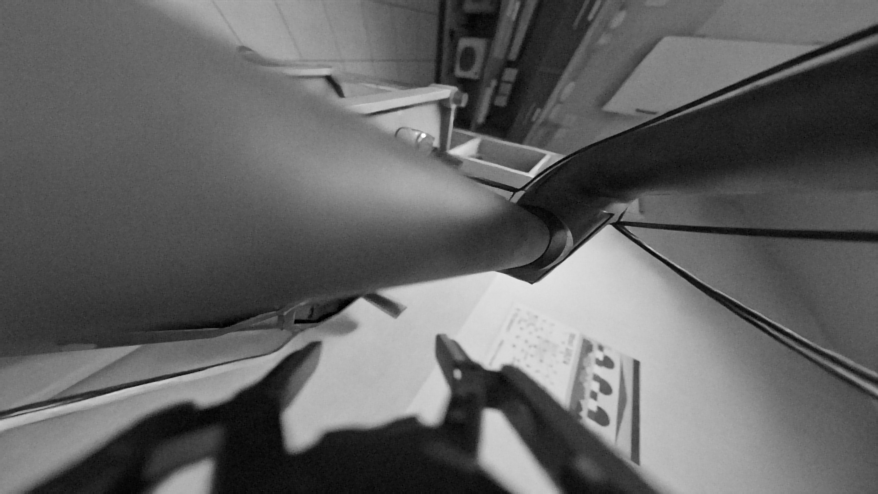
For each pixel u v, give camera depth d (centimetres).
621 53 94.2
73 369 40.3
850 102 5.9
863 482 39.4
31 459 34.5
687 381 49.8
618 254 80.3
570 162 18.6
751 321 12.1
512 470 37.4
